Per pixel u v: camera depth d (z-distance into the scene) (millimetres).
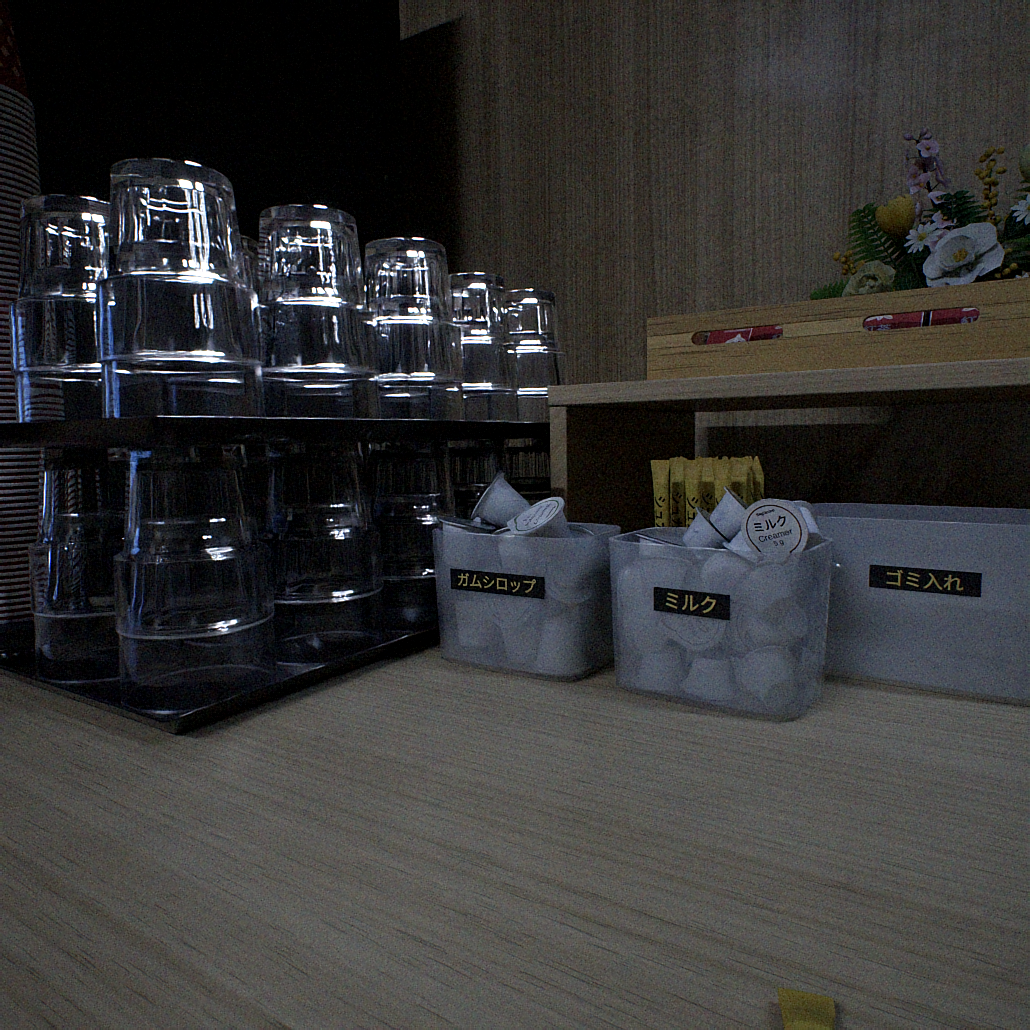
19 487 541
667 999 191
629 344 1043
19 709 410
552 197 1085
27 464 543
